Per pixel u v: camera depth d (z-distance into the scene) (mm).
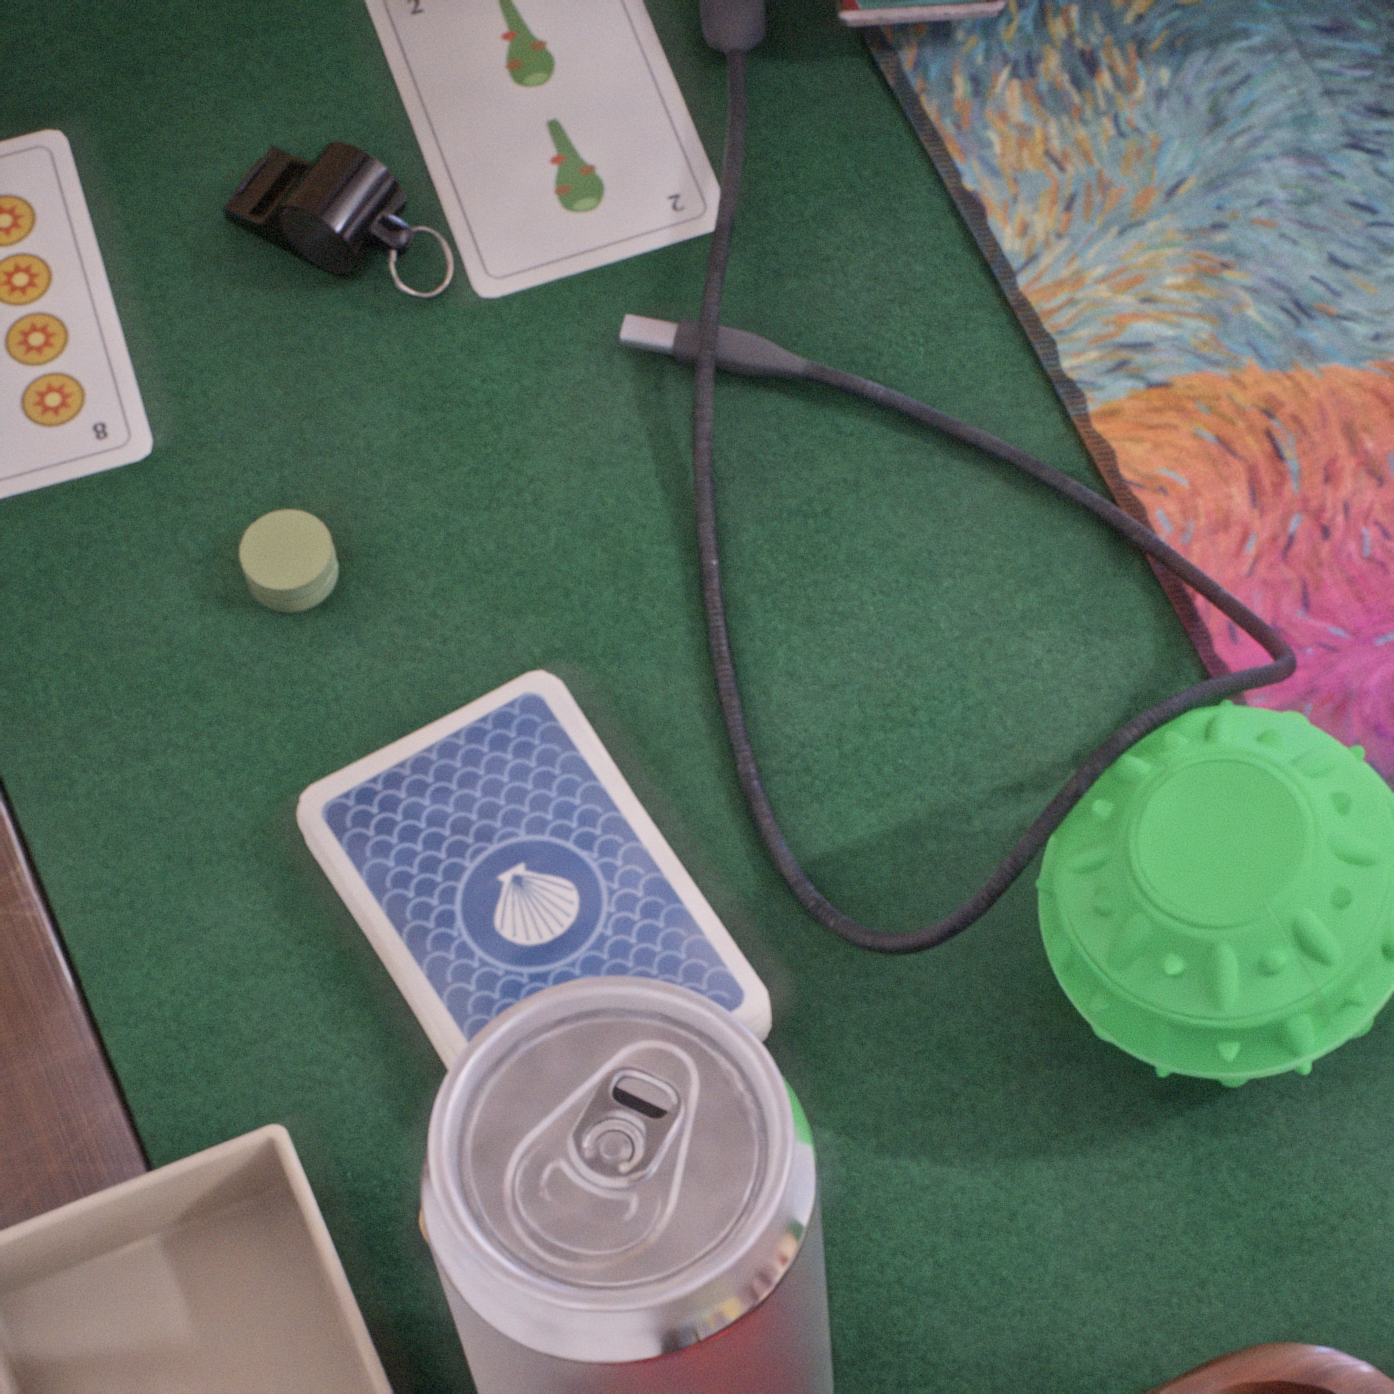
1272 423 869
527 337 890
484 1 927
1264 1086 808
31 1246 784
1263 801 753
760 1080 643
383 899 820
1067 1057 813
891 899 829
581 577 864
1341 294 881
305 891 837
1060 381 876
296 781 848
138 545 873
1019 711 845
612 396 882
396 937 817
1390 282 881
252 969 830
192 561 871
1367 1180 799
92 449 883
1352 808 760
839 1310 793
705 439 866
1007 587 858
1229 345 877
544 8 925
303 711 854
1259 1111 806
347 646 860
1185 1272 793
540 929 816
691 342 877
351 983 828
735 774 843
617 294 893
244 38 927
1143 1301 791
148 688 859
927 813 837
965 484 868
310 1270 798
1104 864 761
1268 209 891
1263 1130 804
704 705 850
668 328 880
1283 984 754
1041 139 902
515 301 894
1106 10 915
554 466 876
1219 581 854
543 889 819
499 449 878
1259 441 867
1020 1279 794
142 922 836
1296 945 752
